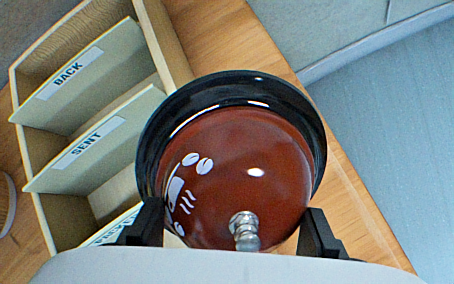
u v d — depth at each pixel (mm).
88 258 89
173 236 340
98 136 247
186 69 309
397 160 1065
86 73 256
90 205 335
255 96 162
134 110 247
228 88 159
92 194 335
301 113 176
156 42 248
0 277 350
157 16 276
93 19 268
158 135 160
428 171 1069
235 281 92
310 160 177
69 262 86
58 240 271
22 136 252
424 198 1076
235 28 327
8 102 327
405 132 1057
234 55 331
